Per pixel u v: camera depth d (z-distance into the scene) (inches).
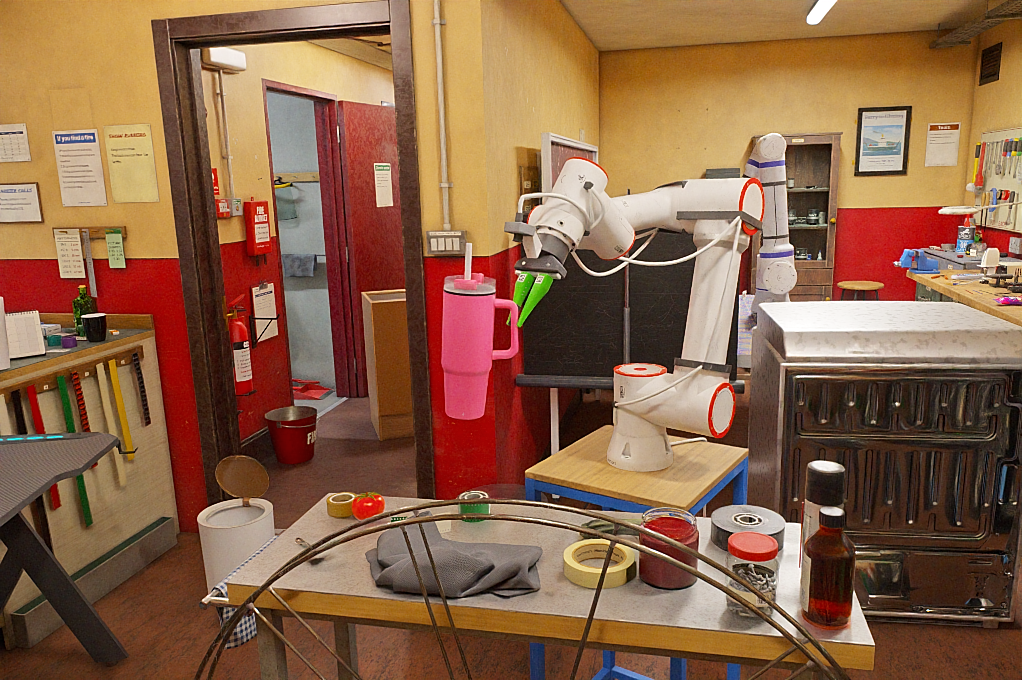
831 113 220.22
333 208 202.59
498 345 117.18
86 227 123.45
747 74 222.86
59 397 106.72
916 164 218.23
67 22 117.46
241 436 158.71
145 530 123.84
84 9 116.41
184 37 113.36
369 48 210.26
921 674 89.84
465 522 52.67
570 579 44.56
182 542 128.81
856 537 97.82
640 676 82.65
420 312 114.17
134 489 121.53
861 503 96.82
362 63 212.79
